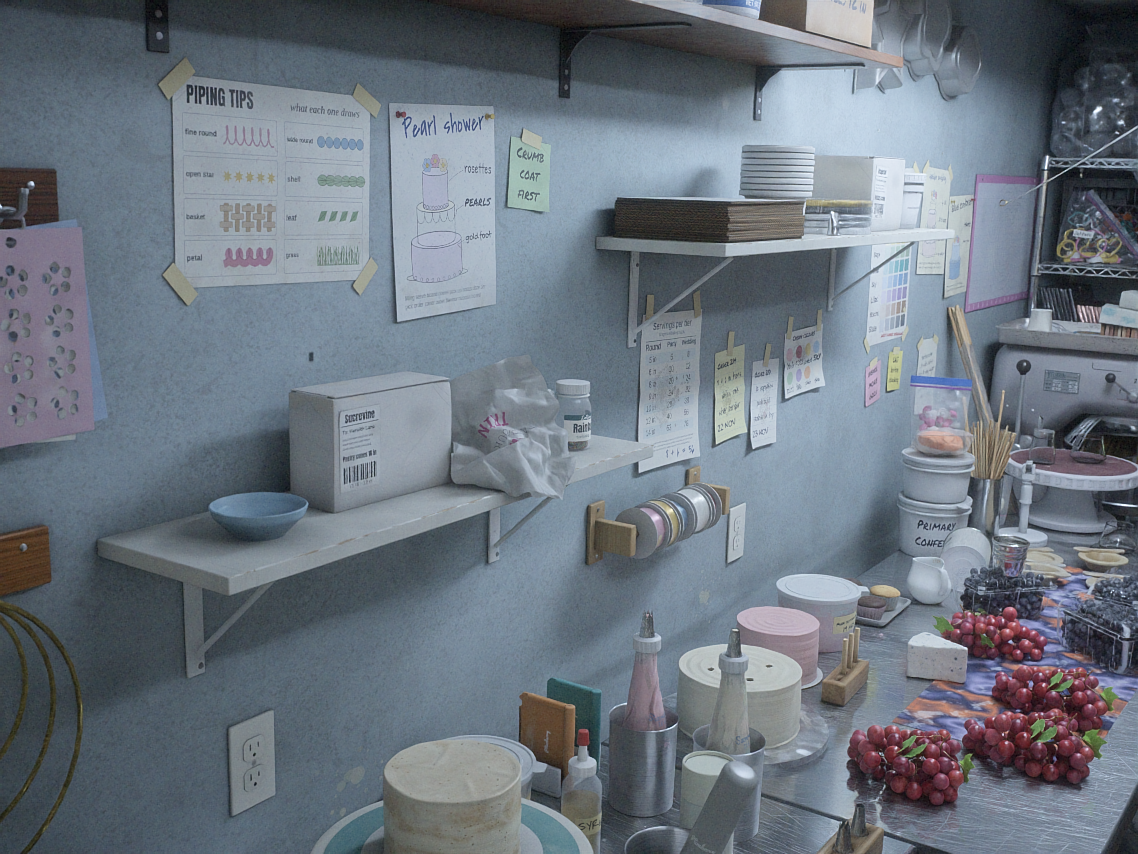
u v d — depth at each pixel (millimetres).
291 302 1497
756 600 2733
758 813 1776
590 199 1996
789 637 2274
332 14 1491
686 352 2322
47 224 1184
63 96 1217
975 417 3943
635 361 2176
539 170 1870
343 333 1577
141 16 1277
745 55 2203
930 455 3130
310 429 1438
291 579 1557
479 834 1324
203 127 1356
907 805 1874
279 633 1552
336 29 1500
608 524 2102
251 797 1541
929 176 3294
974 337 3822
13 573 1226
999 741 1994
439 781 1357
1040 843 1774
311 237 1509
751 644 2302
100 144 1257
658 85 2121
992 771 1990
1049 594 2863
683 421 2341
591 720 1921
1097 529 3371
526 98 1824
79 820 1342
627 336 2144
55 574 1279
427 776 1367
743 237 1959
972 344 3814
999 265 3929
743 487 2604
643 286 2166
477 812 1318
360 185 1565
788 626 2324
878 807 1866
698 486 2310
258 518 1292
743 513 2606
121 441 1324
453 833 1315
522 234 1859
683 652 2474
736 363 2498
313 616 1598
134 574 1360
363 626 1680
